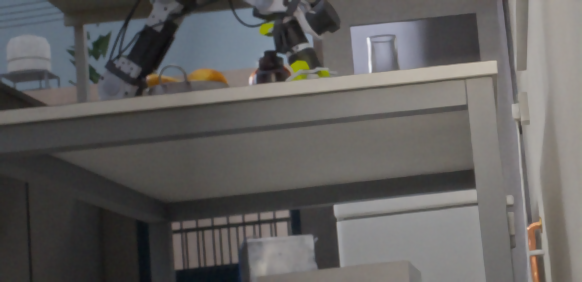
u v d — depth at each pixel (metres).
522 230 5.821
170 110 2.200
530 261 3.694
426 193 3.417
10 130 2.179
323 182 3.329
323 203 3.382
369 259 3.855
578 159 1.685
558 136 2.161
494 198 2.206
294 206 3.377
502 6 6.000
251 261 4.534
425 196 3.896
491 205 2.203
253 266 4.532
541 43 2.434
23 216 6.527
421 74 2.226
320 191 3.387
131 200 3.033
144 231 7.816
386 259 3.858
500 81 5.937
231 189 3.258
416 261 3.860
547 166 2.805
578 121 1.603
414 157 3.088
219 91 2.201
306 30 2.633
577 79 1.538
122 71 2.712
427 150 3.004
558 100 2.034
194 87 2.306
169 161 2.734
